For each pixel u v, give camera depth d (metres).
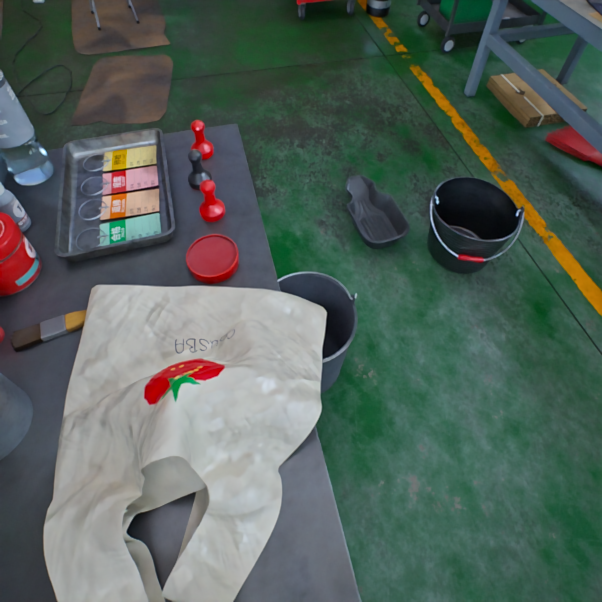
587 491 1.180
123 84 2.349
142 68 2.458
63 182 0.639
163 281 0.566
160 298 0.529
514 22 2.648
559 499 1.165
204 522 0.389
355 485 1.169
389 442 1.242
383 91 2.397
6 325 0.520
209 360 0.457
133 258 0.588
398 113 2.269
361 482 1.174
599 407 1.325
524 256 1.690
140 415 0.399
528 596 1.035
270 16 2.941
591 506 1.158
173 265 0.583
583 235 1.771
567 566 1.075
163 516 0.403
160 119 2.168
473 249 1.470
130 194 0.657
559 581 1.056
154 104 2.241
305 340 0.528
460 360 1.407
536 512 1.144
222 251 0.583
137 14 2.879
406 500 1.151
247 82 2.408
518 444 1.249
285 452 0.429
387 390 1.337
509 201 1.564
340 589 0.374
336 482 1.173
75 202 0.647
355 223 1.664
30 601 0.364
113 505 0.372
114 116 2.165
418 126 2.203
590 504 1.161
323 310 0.566
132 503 0.397
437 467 1.204
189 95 2.310
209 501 0.410
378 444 1.237
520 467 1.211
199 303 0.526
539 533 1.115
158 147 0.733
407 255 1.673
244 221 0.637
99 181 0.678
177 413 0.367
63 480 0.408
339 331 1.359
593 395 1.348
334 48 2.688
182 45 2.649
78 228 0.616
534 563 1.075
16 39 2.611
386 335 1.455
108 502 0.375
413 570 1.057
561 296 1.578
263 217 1.771
